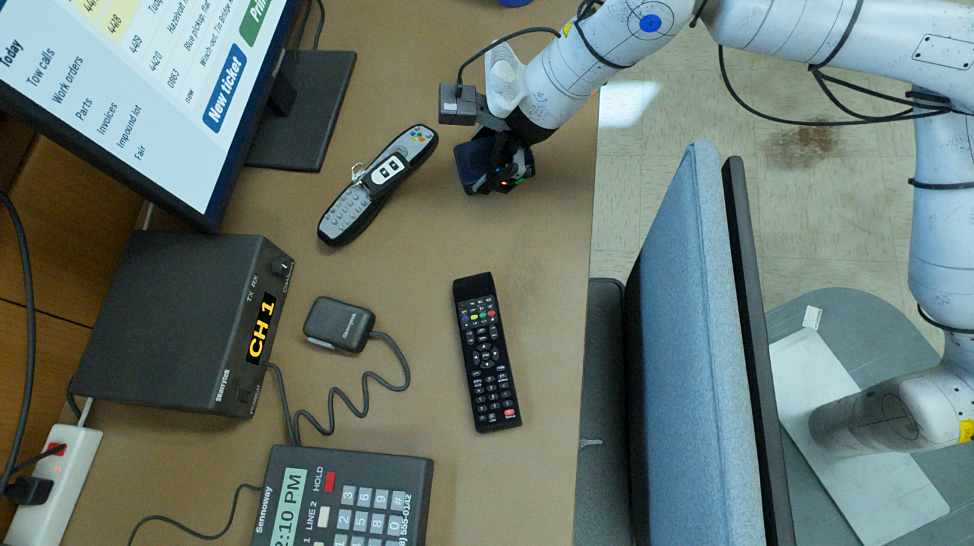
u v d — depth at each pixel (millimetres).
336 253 739
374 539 552
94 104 493
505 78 557
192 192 618
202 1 599
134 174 542
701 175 512
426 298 689
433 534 584
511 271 681
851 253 1333
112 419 709
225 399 611
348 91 846
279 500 588
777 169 1450
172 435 685
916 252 575
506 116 564
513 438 606
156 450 681
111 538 650
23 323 677
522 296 666
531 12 835
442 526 585
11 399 668
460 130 777
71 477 661
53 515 642
